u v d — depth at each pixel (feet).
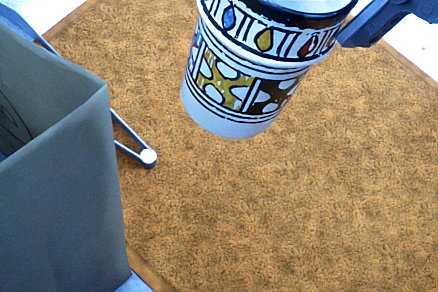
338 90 1.944
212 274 1.711
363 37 1.370
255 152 1.849
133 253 1.716
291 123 1.892
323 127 1.895
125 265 1.621
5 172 0.914
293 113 1.904
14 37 0.981
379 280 1.738
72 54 1.922
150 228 1.744
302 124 1.893
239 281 1.709
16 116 1.293
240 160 1.837
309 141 1.875
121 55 1.933
